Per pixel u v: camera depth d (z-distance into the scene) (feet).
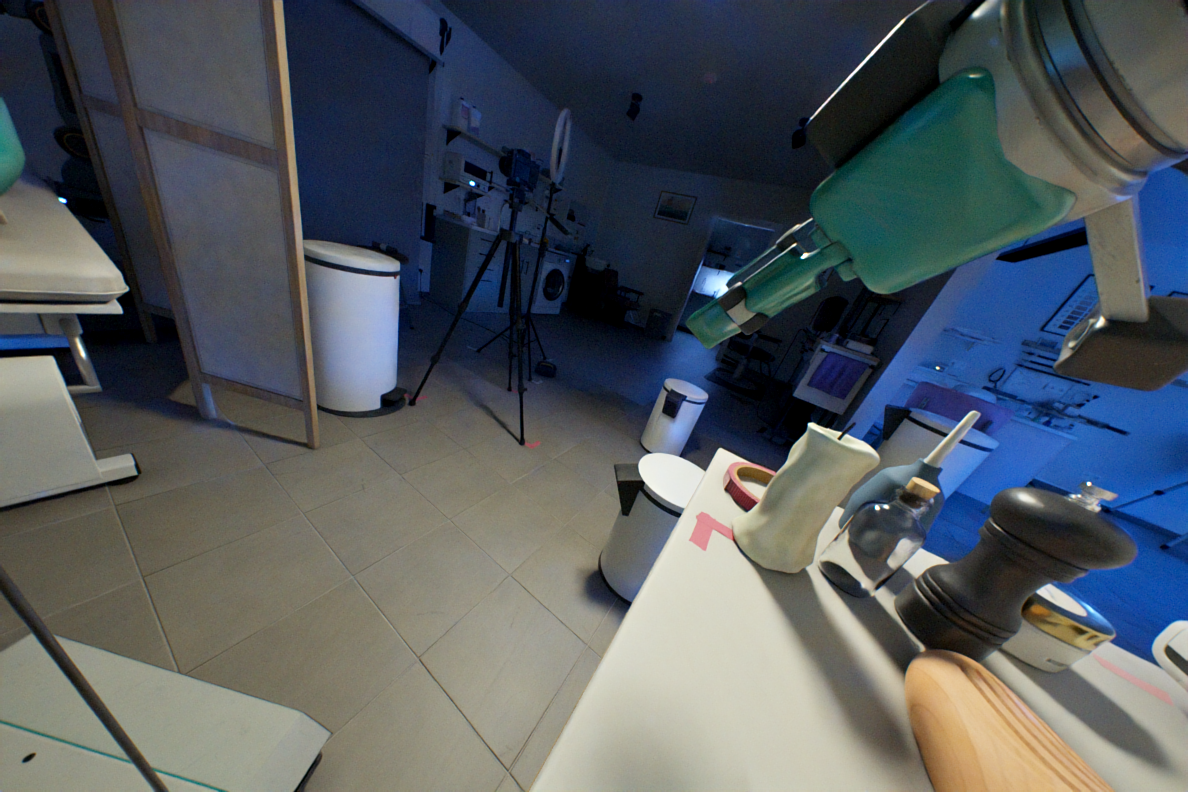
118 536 2.652
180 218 3.102
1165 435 10.654
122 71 2.644
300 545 2.982
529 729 2.292
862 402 7.172
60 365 4.157
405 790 1.907
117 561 2.503
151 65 2.638
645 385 10.115
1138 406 10.804
